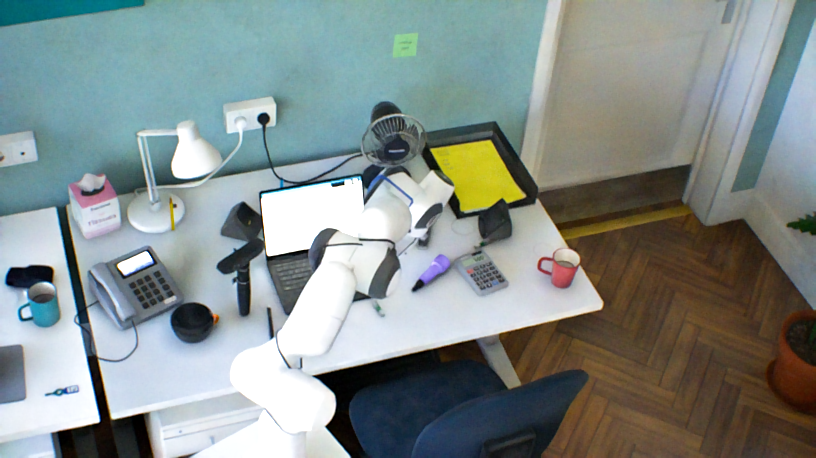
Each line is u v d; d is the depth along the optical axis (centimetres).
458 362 336.6
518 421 271.6
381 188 275.8
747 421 388.3
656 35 401.4
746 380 401.9
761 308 428.5
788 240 438.4
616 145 434.6
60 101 316.6
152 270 313.2
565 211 449.8
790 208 435.4
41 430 278.6
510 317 316.9
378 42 341.5
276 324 308.8
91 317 305.5
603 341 411.0
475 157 364.7
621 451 376.0
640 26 395.7
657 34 401.2
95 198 321.1
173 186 344.7
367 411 319.8
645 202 463.5
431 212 289.1
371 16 334.1
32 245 323.2
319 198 322.8
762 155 443.5
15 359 292.4
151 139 336.9
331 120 356.1
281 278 319.7
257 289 317.6
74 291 367.5
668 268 440.7
